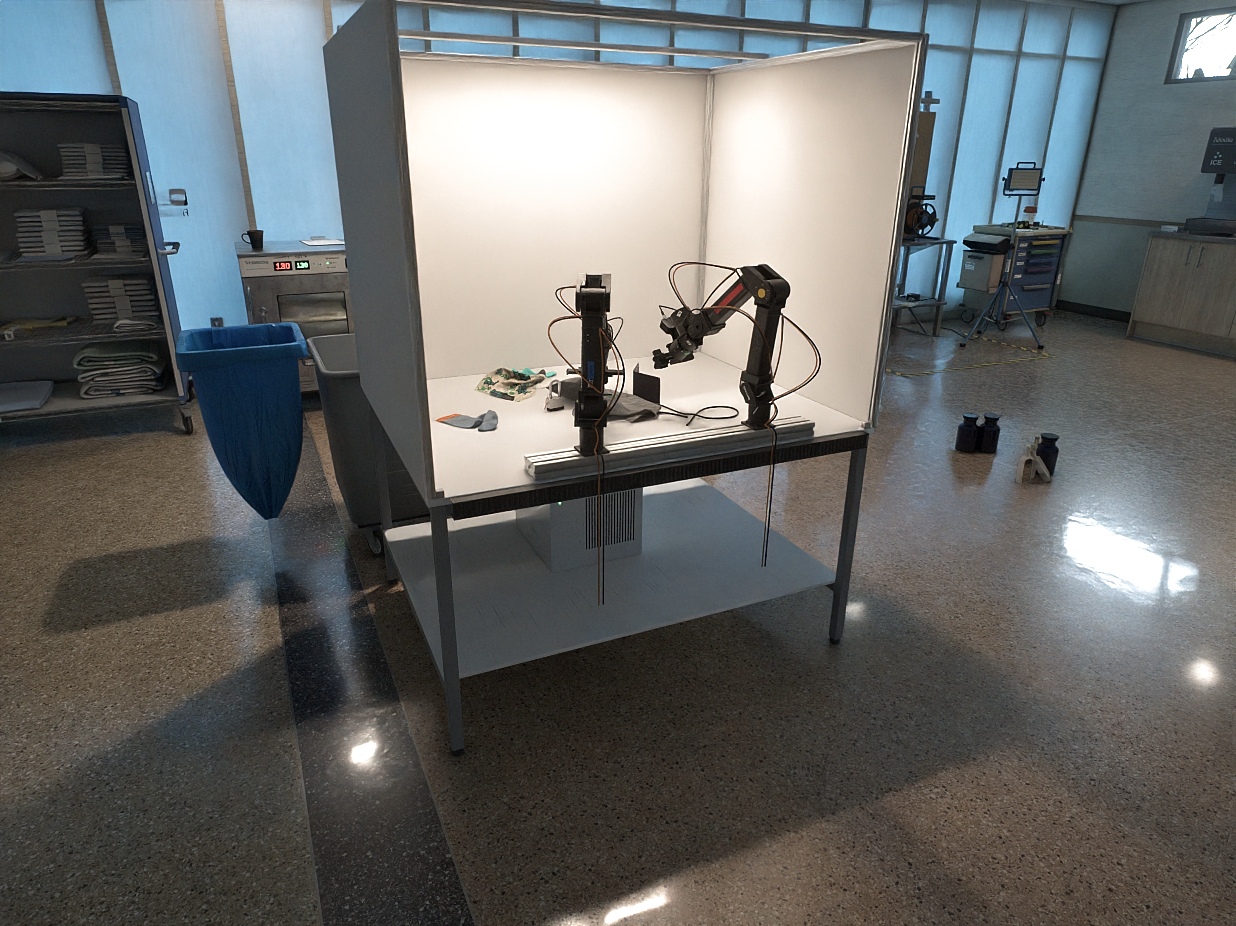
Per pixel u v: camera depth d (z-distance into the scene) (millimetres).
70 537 3259
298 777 2025
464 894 1710
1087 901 1707
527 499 1883
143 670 2434
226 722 2217
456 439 2193
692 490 3193
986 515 3532
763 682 2404
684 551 2704
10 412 4134
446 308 2711
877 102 2133
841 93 2252
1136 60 7232
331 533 3313
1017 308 7201
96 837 1844
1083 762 2099
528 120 2616
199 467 3985
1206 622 2735
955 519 3491
